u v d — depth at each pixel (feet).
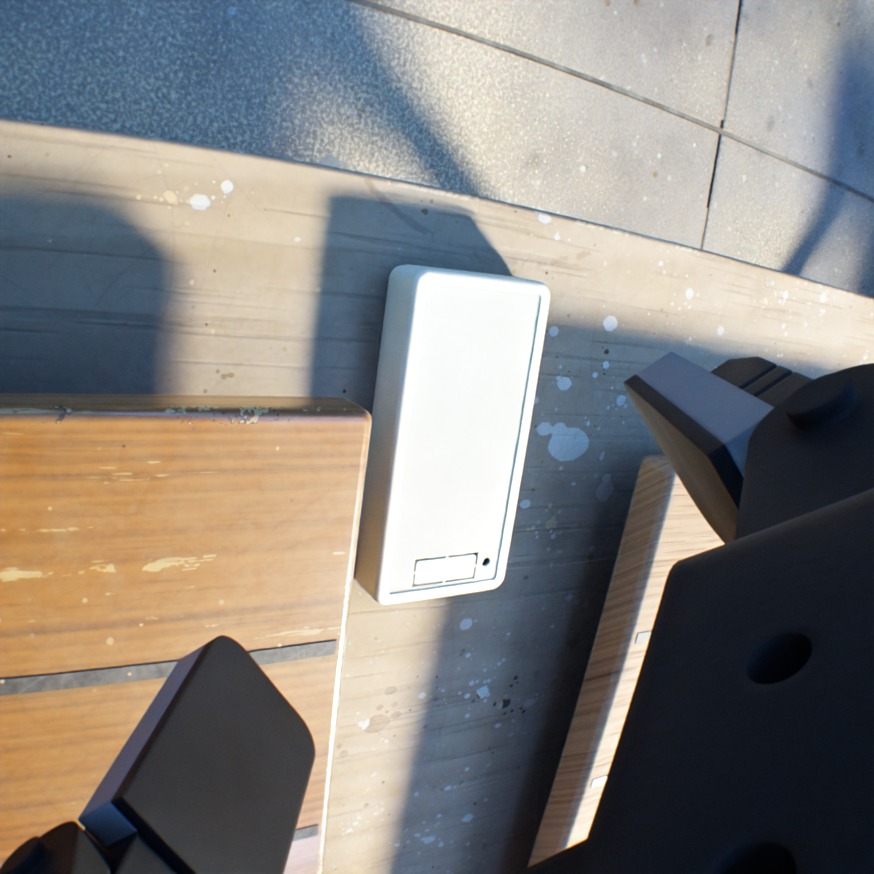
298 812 0.303
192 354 0.629
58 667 0.507
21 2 2.319
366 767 0.854
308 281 0.666
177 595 0.544
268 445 0.553
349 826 0.866
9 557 0.471
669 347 0.931
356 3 2.976
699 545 0.863
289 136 2.993
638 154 3.978
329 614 0.619
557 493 0.894
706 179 4.300
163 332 0.611
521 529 0.879
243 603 0.575
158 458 0.511
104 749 0.541
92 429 0.481
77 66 2.491
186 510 0.531
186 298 0.613
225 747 0.288
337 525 0.601
